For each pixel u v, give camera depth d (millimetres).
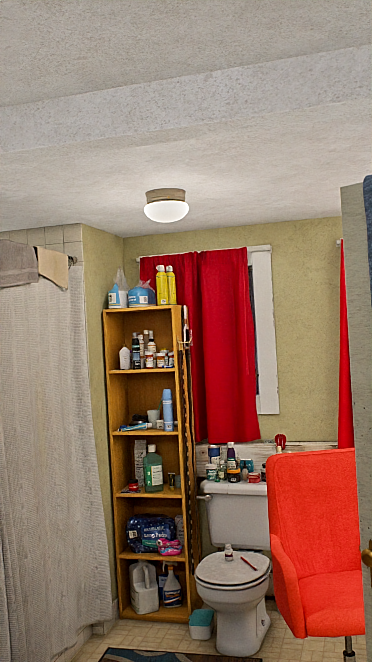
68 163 2205
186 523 3406
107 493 3493
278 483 2711
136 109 1541
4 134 1642
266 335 3682
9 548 2481
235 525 3410
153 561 3740
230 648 3047
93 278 3469
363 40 1371
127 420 3747
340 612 2329
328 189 2864
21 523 2706
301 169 2471
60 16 1198
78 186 2546
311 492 2732
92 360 3397
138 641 3247
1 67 1406
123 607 3531
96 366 3443
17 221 3216
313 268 3624
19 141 1630
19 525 2699
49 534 2957
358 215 2026
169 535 3528
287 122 1523
